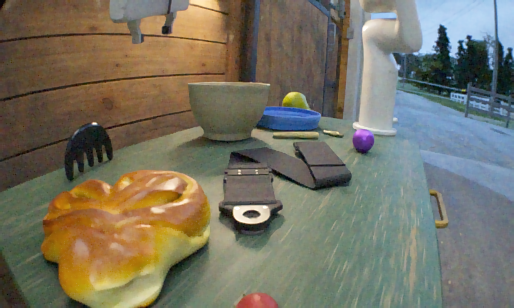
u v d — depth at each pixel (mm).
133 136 779
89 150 334
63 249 132
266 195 287
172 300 153
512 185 1988
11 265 135
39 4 371
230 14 1063
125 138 751
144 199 182
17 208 214
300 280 183
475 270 939
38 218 208
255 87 480
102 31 576
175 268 184
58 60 481
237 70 1191
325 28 2032
